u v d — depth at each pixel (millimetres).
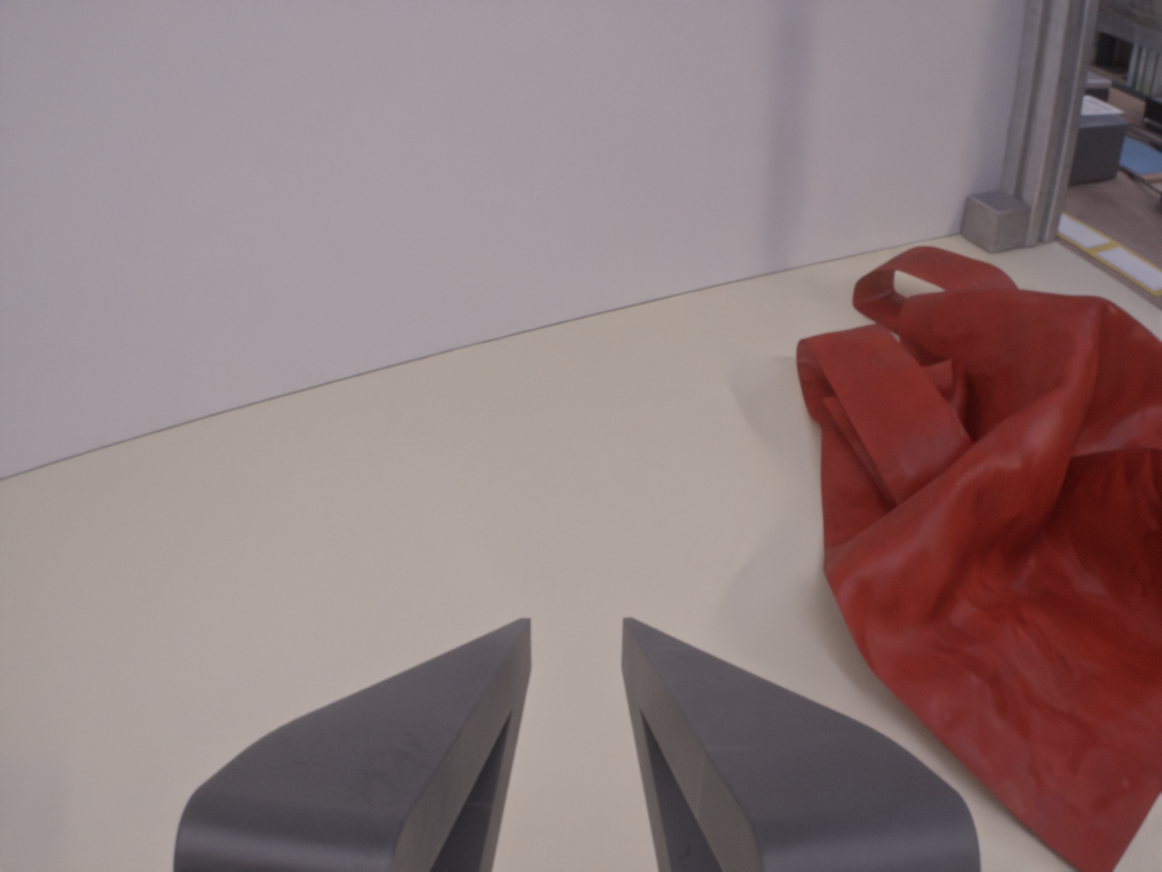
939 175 616
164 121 397
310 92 421
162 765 321
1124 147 997
